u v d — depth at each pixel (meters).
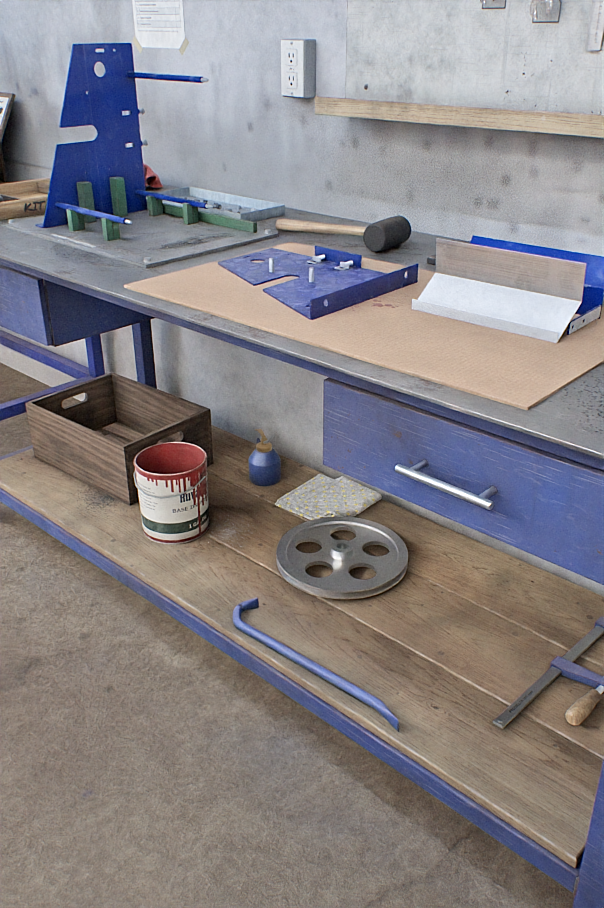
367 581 1.812
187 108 2.282
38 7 2.582
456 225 1.826
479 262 1.326
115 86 1.910
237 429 2.615
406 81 1.759
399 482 1.217
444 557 1.935
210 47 2.148
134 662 1.918
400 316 1.335
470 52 1.642
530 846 1.293
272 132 2.100
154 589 1.864
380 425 1.204
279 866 1.459
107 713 1.778
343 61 1.886
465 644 1.666
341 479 2.230
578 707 1.476
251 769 1.644
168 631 2.014
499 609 1.765
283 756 1.672
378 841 1.502
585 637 1.668
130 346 2.872
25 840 1.510
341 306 1.365
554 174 1.638
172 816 1.550
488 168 1.729
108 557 1.967
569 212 1.643
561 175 1.630
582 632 1.699
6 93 2.797
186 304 1.398
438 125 1.775
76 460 2.241
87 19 2.443
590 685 1.555
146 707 1.793
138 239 1.796
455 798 1.377
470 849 1.488
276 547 1.974
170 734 1.725
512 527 1.103
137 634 2.005
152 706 1.795
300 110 2.016
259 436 2.551
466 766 1.397
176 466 2.073
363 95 1.843
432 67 1.708
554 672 1.578
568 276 1.237
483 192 1.755
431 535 2.018
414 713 1.502
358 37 1.804
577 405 1.036
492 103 1.645
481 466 1.104
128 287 1.492
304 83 1.932
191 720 1.759
